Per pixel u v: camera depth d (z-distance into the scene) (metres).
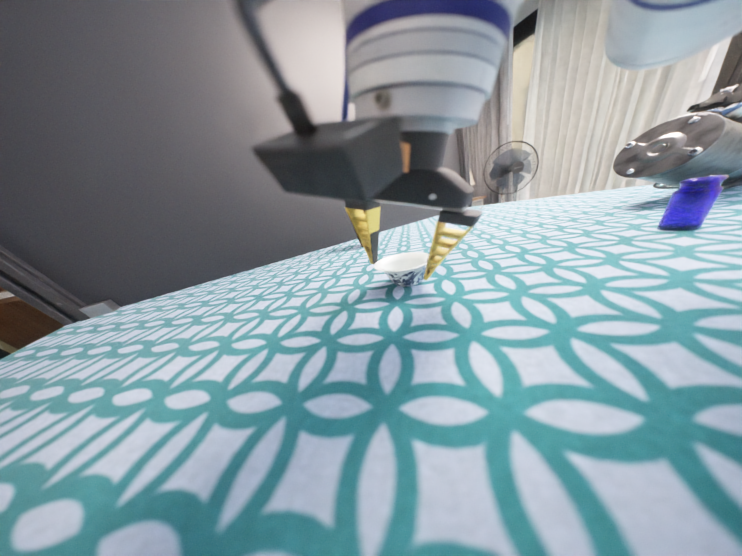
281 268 0.576
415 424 0.107
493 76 0.115
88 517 0.096
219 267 0.606
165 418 0.144
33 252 0.415
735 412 0.086
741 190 0.412
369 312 0.232
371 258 0.281
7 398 0.209
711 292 0.156
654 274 0.194
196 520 0.087
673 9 0.105
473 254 0.358
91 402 0.177
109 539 0.087
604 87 1.099
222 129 0.531
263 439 0.115
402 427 0.107
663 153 0.371
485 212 0.866
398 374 0.140
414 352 0.158
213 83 0.500
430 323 0.189
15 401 0.201
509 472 0.082
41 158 0.393
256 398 0.145
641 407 0.095
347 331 0.204
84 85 0.399
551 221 0.478
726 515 0.063
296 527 0.079
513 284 0.229
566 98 1.189
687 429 0.084
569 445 0.087
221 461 0.109
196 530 0.084
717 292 0.155
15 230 0.396
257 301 0.345
